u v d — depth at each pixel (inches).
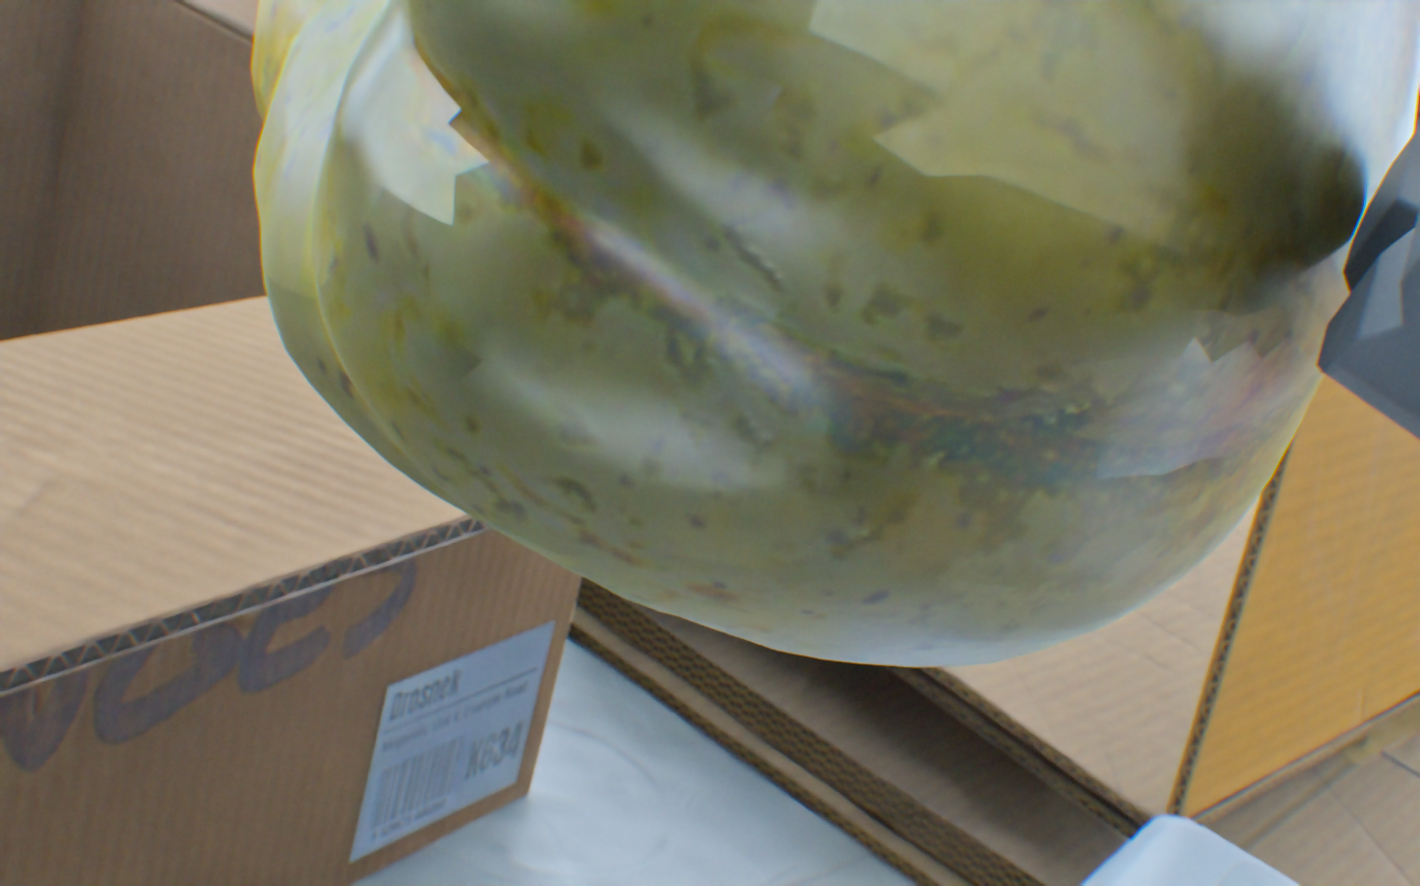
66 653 12.69
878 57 4.40
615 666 34.62
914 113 4.45
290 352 5.86
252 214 31.85
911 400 4.87
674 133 4.46
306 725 25.13
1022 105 4.49
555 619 29.30
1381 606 32.42
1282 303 5.06
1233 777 29.90
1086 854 31.87
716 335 4.78
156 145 32.80
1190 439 5.27
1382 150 5.28
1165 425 5.14
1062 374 4.85
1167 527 5.48
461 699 27.92
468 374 4.88
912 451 4.96
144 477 15.87
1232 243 4.82
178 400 17.89
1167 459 5.29
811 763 32.95
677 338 4.78
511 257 4.75
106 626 13.06
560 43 4.45
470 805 29.23
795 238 4.55
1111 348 4.82
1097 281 4.69
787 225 4.54
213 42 31.82
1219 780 29.49
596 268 4.73
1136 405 5.02
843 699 34.06
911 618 5.43
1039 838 31.84
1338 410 28.11
